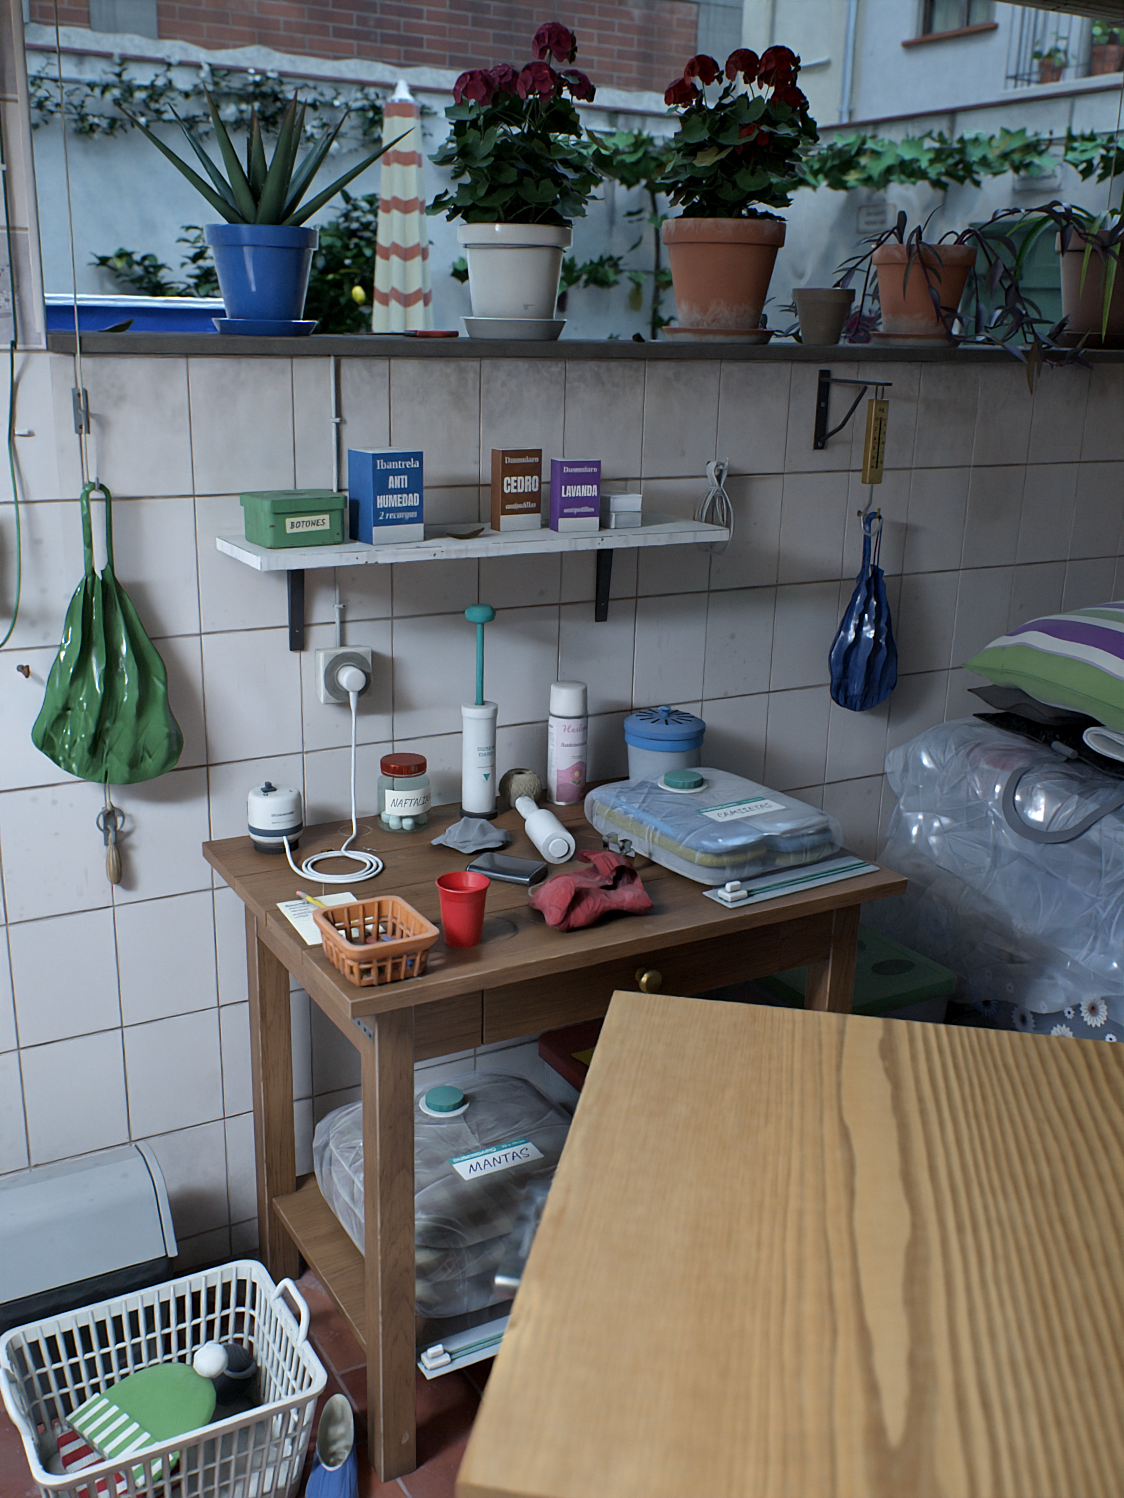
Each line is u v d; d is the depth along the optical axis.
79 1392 2.086
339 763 2.307
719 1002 1.675
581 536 2.199
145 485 2.040
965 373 2.748
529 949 1.860
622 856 2.025
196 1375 1.971
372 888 2.042
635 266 8.137
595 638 2.488
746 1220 1.272
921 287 2.749
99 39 6.514
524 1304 1.156
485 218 2.317
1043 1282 1.201
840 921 2.142
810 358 2.535
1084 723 2.715
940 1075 1.527
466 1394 2.153
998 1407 1.061
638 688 2.561
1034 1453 1.018
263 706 2.217
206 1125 2.361
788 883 2.080
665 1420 1.039
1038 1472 1.002
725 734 2.689
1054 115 6.971
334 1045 2.442
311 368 2.115
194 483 2.074
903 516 2.766
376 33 7.135
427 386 2.212
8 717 2.030
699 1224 1.264
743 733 2.710
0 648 2.001
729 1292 1.177
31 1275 1.994
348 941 1.734
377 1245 1.879
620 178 7.849
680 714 2.487
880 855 2.980
